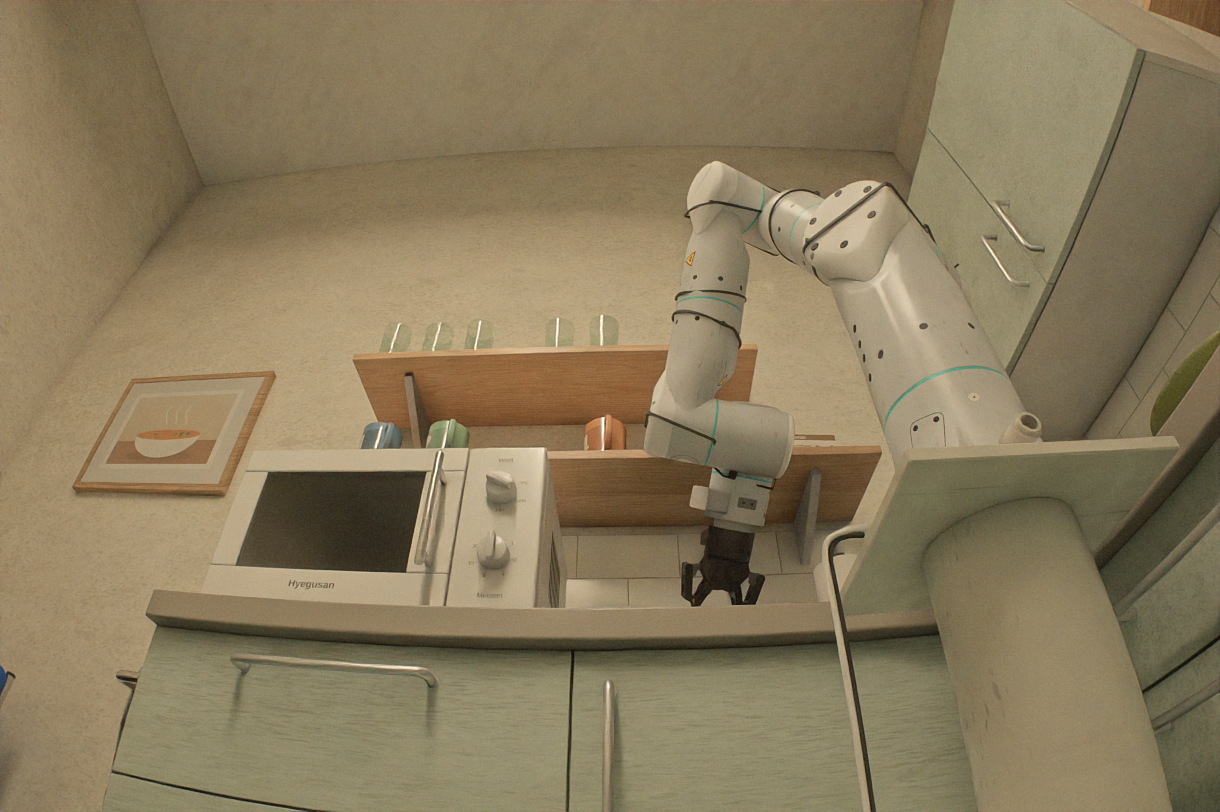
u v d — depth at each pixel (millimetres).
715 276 989
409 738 669
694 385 956
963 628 409
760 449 938
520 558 830
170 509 1437
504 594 798
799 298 1835
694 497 1089
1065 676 338
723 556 1032
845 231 663
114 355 1837
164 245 2257
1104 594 376
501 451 944
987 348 531
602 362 1403
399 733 672
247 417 1593
